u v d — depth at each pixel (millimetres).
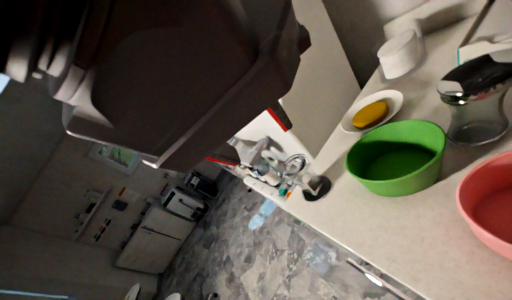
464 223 184
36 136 1945
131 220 3126
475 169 156
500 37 216
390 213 239
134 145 82
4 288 1997
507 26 216
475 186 164
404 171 248
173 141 89
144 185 3038
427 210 211
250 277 1534
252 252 1680
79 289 2354
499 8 234
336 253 1083
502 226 161
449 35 309
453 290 167
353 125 366
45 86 1656
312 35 364
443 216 198
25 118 1670
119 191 2900
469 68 171
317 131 454
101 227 2944
